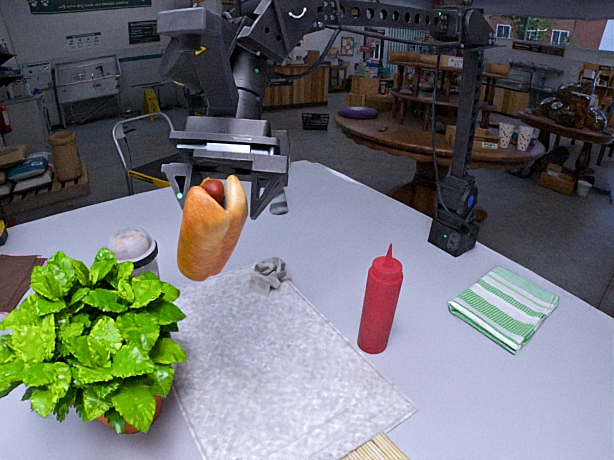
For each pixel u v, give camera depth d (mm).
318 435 417
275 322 610
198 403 452
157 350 379
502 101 8240
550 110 3436
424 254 830
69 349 274
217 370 508
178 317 397
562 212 2865
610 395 436
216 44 235
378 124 2114
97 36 6046
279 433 418
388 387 488
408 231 932
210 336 572
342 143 4589
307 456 390
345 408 456
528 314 613
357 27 9928
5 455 339
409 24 445
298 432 421
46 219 944
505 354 539
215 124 305
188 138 298
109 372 289
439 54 607
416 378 506
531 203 3016
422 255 825
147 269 589
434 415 444
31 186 2592
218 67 257
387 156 4118
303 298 672
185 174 318
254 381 494
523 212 2820
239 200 296
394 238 896
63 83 6011
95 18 5847
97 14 5833
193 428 414
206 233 292
